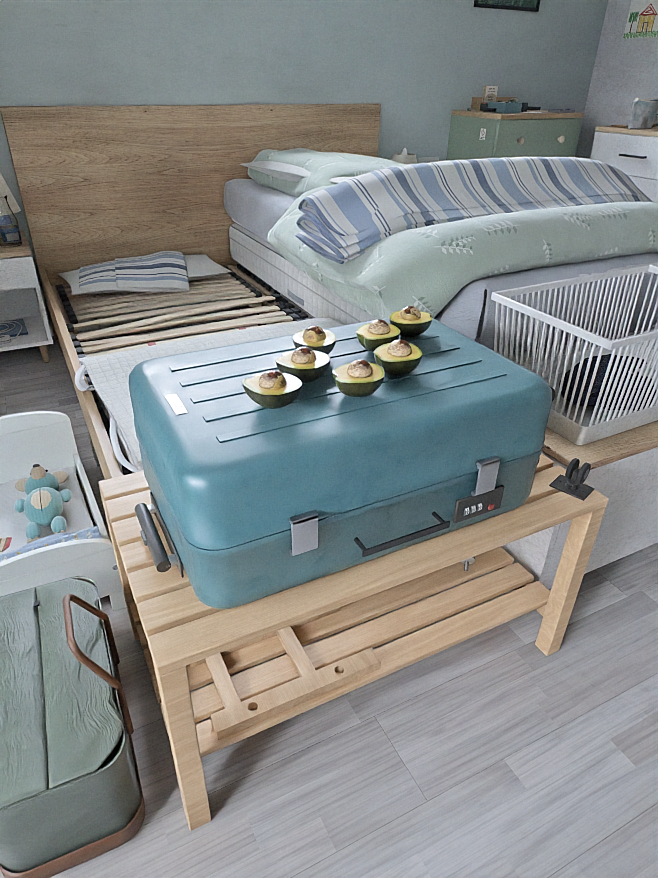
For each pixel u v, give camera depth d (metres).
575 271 1.727
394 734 1.228
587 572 1.549
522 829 1.077
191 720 0.920
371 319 2.015
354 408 0.922
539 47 3.516
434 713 1.270
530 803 1.116
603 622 1.487
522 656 1.397
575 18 3.532
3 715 0.999
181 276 2.717
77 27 2.512
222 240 3.174
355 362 0.936
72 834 0.978
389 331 1.090
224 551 0.833
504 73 3.494
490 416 0.956
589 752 1.201
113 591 1.467
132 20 2.585
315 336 1.047
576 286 1.668
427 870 1.020
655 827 1.083
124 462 1.399
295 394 0.895
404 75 3.233
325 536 0.913
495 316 1.427
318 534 0.903
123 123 2.717
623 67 3.581
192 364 1.053
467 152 3.412
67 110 2.600
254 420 0.891
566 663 1.382
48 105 2.594
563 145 3.408
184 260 2.801
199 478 0.781
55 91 2.581
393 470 0.911
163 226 3.006
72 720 0.990
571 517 1.144
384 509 0.944
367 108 3.187
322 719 1.255
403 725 1.245
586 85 3.789
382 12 3.029
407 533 1.000
